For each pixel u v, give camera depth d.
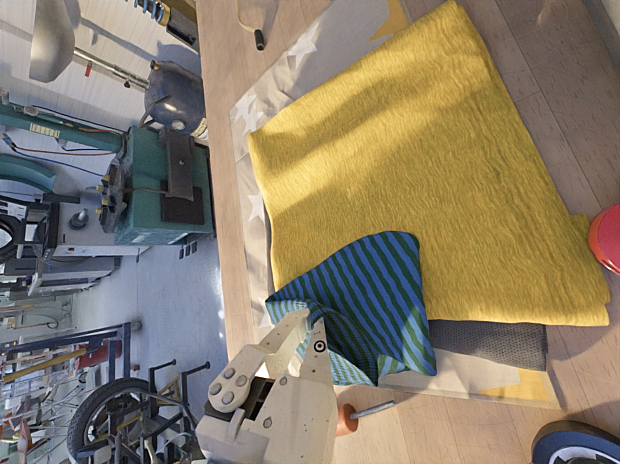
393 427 0.206
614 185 0.139
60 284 4.301
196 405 2.107
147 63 1.518
